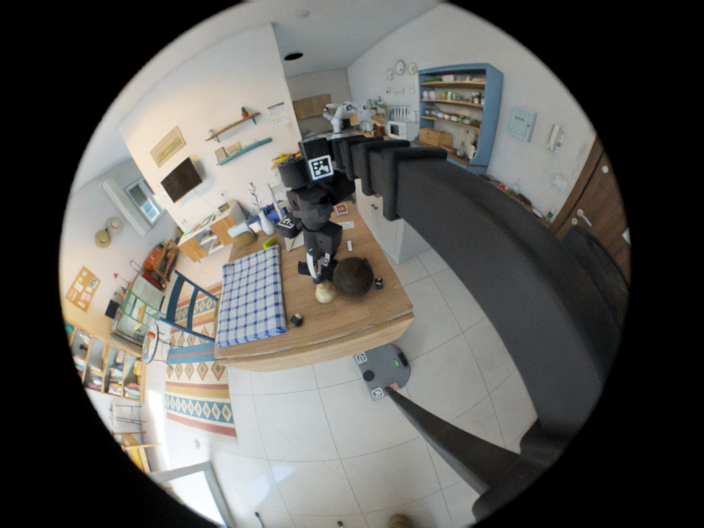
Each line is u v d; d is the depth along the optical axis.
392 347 0.938
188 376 0.977
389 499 0.307
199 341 1.243
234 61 0.475
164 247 2.033
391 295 0.529
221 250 2.163
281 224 0.307
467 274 0.071
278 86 0.945
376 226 1.566
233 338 0.480
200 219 1.860
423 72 0.722
